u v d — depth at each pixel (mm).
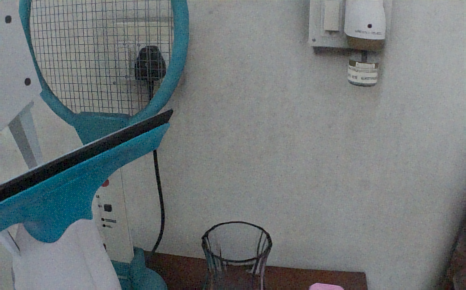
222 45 561
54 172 255
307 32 534
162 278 616
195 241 697
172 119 617
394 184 593
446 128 545
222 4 539
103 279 334
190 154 634
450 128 544
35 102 651
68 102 639
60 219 291
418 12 494
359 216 624
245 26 546
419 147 564
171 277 619
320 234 648
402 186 592
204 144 623
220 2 539
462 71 510
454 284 547
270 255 681
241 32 550
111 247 536
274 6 528
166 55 545
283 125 590
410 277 652
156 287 572
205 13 548
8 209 230
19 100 269
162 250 718
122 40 549
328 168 603
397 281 660
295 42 542
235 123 602
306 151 599
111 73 571
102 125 471
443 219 600
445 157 562
